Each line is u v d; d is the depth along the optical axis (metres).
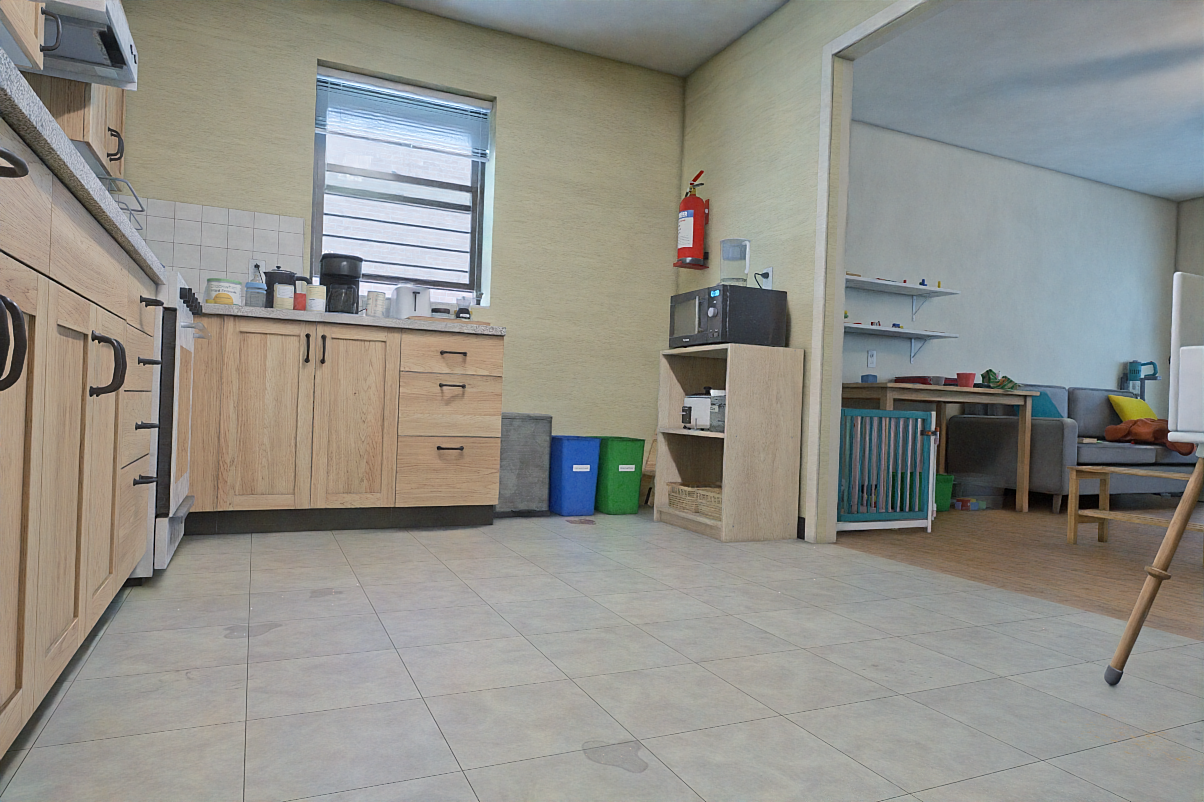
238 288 3.130
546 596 2.223
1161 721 1.450
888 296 5.198
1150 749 1.323
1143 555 3.302
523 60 4.066
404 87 3.878
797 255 3.495
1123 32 3.789
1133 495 6.119
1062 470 4.637
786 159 3.592
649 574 2.567
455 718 1.346
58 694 1.388
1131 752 1.308
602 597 2.236
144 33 3.329
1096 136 5.171
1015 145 5.395
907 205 5.260
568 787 1.118
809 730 1.350
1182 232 6.568
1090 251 6.111
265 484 3.007
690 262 4.102
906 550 3.211
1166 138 5.161
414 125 3.928
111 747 1.190
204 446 2.907
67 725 1.262
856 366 5.086
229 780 1.102
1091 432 5.669
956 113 4.869
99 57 2.419
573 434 4.222
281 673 1.533
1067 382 6.014
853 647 1.842
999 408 5.268
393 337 3.201
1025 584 2.626
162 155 3.365
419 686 1.490
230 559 2.562
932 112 4.867
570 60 4.181
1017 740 1.340
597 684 1.536
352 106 3.804
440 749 1.225
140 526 2.018
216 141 3.454
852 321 5.065
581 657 1.697
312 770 1.141
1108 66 4.154
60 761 1.140
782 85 3.639
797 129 3.525
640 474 3.993
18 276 0.923
